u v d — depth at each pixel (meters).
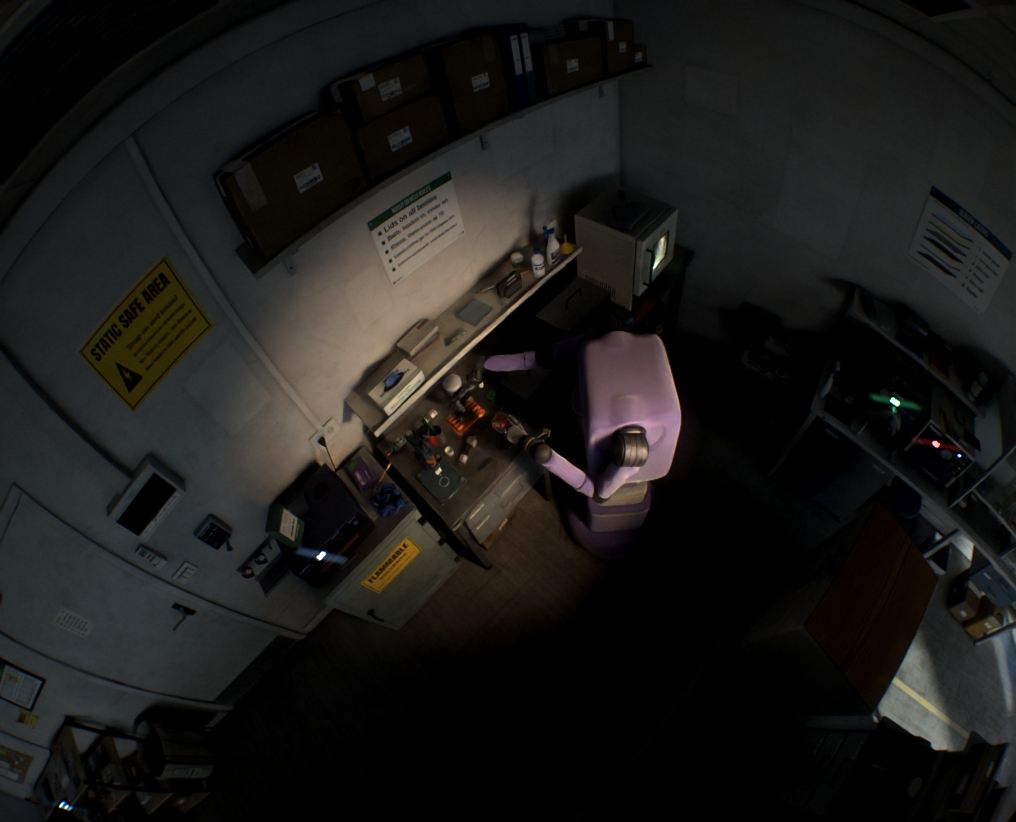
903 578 1.064
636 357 1.395
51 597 0.714
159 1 0.191
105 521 0.925
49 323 0.581
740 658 1.717
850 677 0.941
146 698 1.244
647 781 1.443
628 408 1.280
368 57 0.981
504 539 2.411
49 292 0.551
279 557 1.746
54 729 0.598
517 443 1.533
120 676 1.075
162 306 0.895
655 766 1.486
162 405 1.017
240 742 1.724
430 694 1.921
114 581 1.002
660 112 1.858
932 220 0.965
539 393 1.879
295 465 1.606
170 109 0.631
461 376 2.058
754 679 1.622
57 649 0.725
